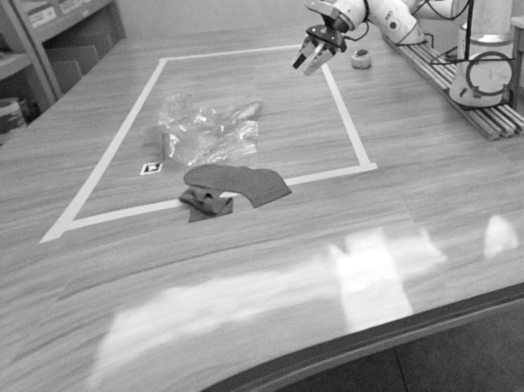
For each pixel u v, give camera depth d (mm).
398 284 649
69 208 840
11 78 1813
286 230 761
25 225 812
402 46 1650
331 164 950
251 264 691
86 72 2068
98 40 2222
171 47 1774
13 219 831
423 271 670
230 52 1697
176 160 980
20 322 646
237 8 2649
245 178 905
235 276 669
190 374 545
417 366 1325
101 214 816
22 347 617
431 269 674
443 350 1368
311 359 588
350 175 910
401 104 1226
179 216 802
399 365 1330
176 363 558
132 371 559
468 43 918
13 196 893
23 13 1544
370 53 1653
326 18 934
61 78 1855
